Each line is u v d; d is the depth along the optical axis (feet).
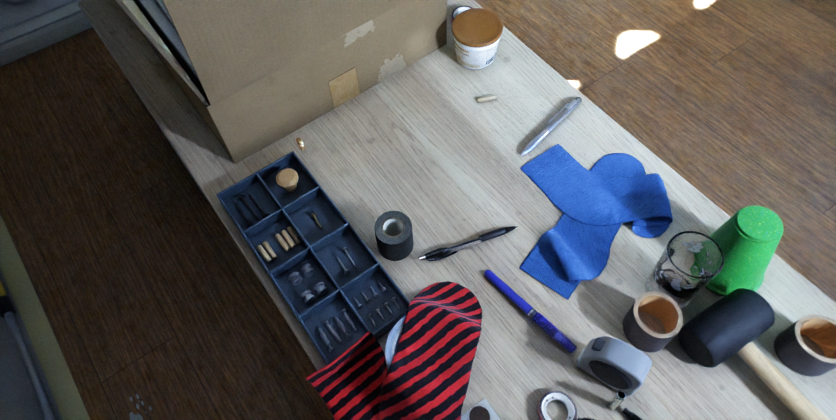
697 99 6.184
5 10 6.907
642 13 6.825
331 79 3.033
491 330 2.547
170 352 5.103
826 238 5.359
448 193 2.899
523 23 6.847
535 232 2.771
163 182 5.975
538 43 6.683
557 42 6.676
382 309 2.601
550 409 2.380
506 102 3.165
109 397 4.944
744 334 2.340
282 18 2.528
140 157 6.141
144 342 5.159
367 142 3.076
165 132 3.166
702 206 2.801
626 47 6.586
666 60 6.464
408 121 3.133
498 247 2.740
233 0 2.293
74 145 6.252
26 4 6.948
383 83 3.272
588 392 2.406
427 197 2.893
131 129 6.328
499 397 2.410
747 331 2.344
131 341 5.169
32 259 5.611
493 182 2.918
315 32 2.730
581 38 6.687
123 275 5.485
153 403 4.900
